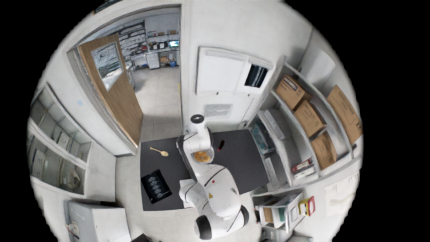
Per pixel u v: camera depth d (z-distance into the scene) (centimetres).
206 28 40.7
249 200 153.5
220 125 156.1
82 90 48.3
